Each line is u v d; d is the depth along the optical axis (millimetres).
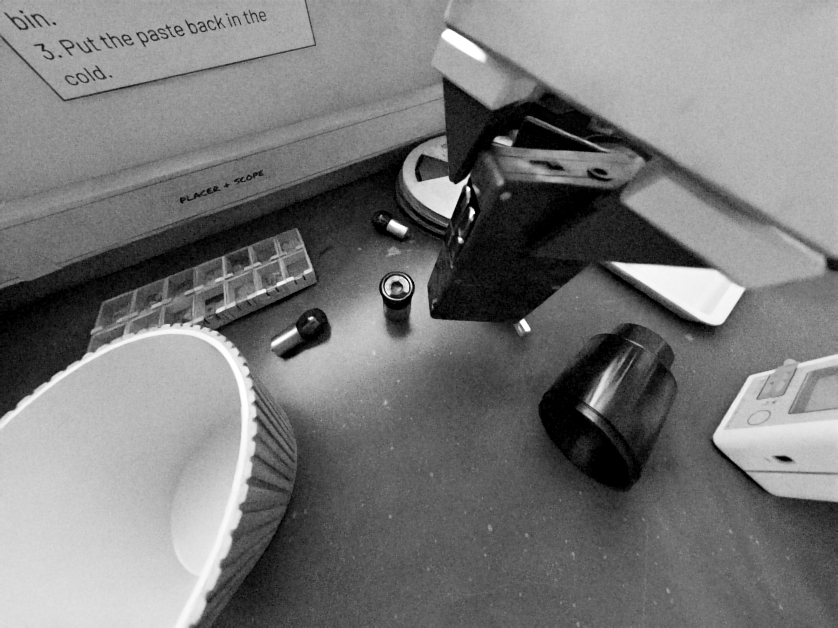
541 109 390
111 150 220
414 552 133
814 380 141
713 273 231
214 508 145
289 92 262
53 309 241
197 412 157
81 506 111
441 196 275
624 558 128
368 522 141
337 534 138
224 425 171
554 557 130
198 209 256
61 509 105
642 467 119
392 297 193
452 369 191
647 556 129
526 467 153
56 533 102
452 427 167
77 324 230
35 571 93
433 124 347
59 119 194
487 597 123
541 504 142
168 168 228
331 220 307
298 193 344
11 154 192
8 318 237
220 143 256
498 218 87
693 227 54
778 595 119
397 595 124
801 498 139
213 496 148
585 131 424
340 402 180
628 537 133
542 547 132
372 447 162
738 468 148
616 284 232
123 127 215
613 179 81
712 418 164
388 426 169
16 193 207
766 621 115
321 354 202
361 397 181
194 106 230
